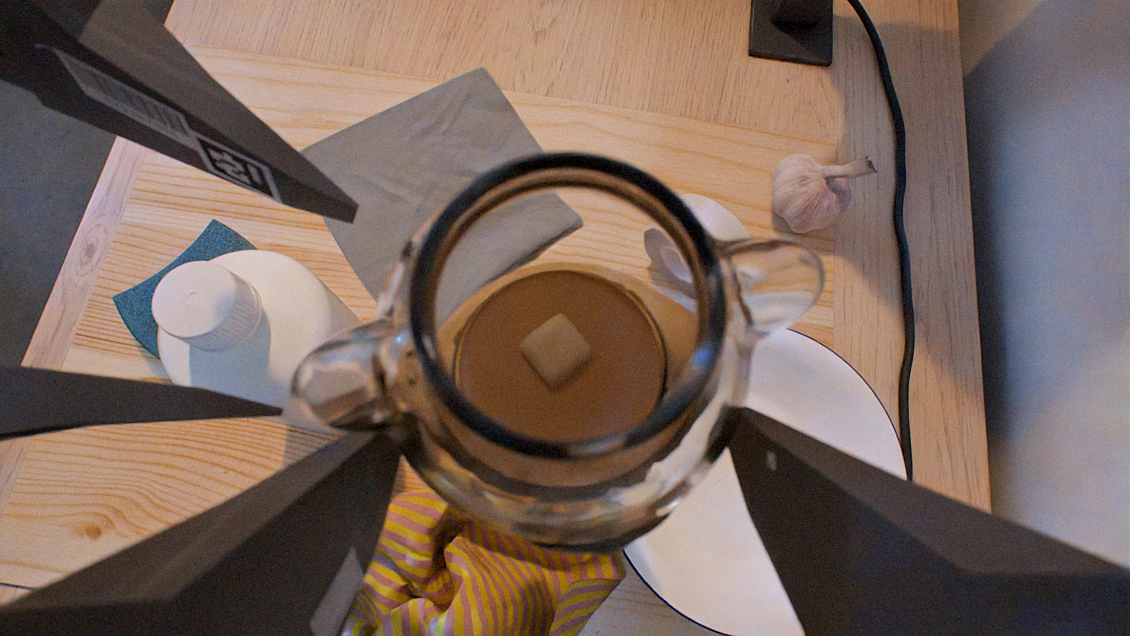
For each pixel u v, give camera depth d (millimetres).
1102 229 350
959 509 67
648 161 420
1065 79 394
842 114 443
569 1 462
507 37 449
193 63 113
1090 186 363
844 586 75
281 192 132
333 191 127
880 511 67
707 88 444
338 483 85
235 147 118
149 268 381
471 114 423
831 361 340
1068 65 394
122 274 379
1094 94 370
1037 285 392
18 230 1227
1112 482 321
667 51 452
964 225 421
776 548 92
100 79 112
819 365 342
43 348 366
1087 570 51
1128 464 314
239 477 347
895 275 407
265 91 422
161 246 385
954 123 445
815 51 451
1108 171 352
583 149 420
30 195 1250
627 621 334
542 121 425
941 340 395
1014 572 52
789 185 381
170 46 111
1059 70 401
